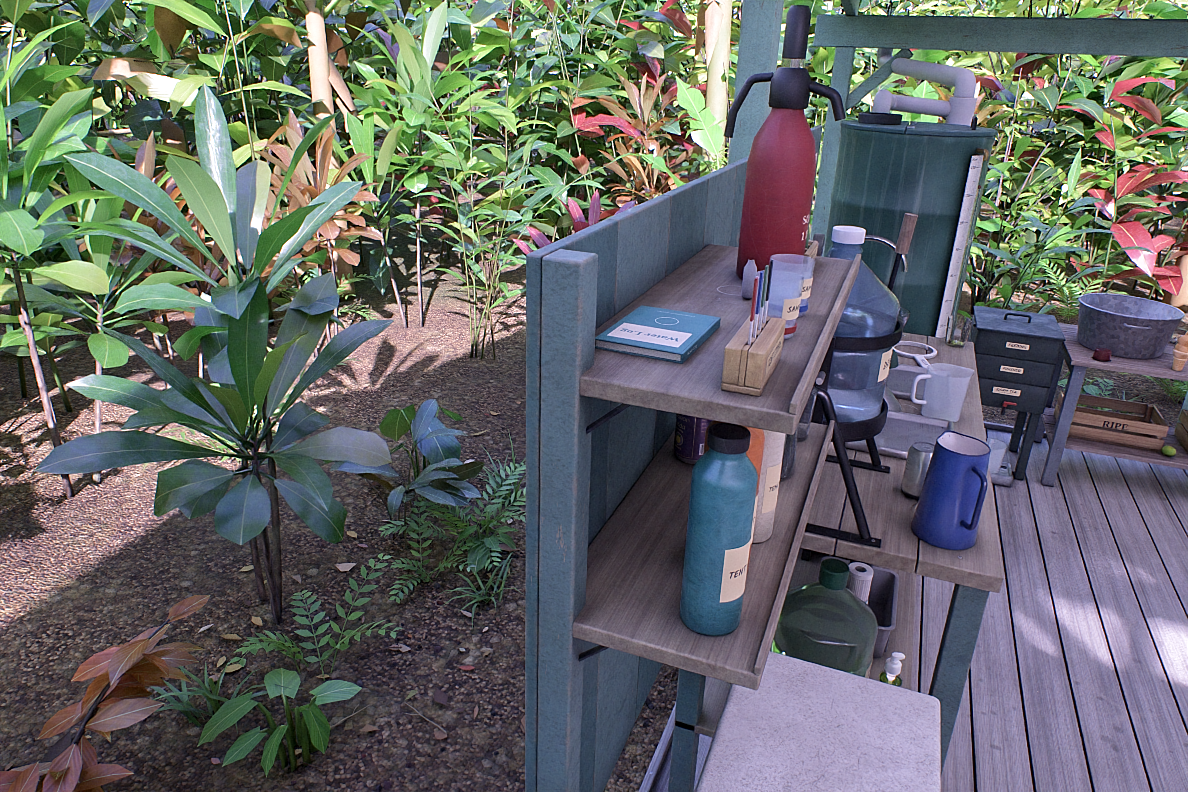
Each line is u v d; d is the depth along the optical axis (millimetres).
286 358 2449
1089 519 3428
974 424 2134
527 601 957
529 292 814
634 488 1243
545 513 899
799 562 2528
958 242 2874
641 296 1114
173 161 2110
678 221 1242
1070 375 3518
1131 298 3719
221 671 2652
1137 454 3576
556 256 796
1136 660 2607
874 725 1418
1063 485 3705
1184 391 5078
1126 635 2723
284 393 2447
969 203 2831
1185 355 3321
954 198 2823
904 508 1712
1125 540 3284
